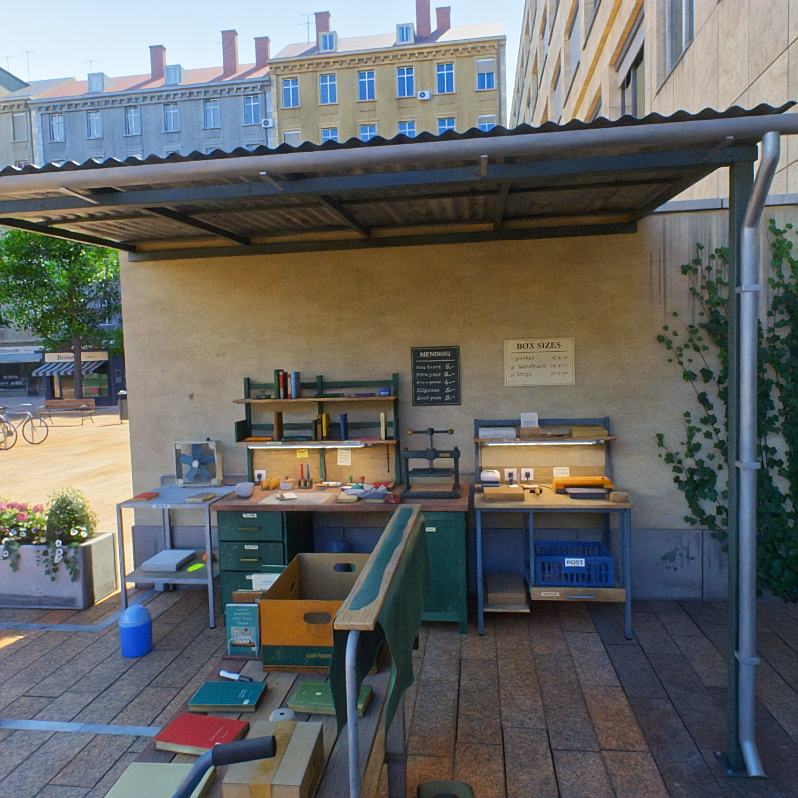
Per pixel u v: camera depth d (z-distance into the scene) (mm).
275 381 4415
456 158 2342
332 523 4696
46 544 4611
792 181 4664
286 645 2027
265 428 4672
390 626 1438
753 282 2371
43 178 2532
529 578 4066
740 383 2430
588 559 3889
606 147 2269
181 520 4864
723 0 5855
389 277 4514
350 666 1280
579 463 4415
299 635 2020
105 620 4324
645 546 4371
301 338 4635
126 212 3606
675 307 4258
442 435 4537
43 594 4552
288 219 4109
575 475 4370
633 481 4372
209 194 2715
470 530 4534
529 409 4439
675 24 7745
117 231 4278
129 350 4830
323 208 3808
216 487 4664
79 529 4634
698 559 4327
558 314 4368
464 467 4530
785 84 4732
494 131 2406
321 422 4406
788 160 4715
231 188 2700
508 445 4476
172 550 4635
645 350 4303
